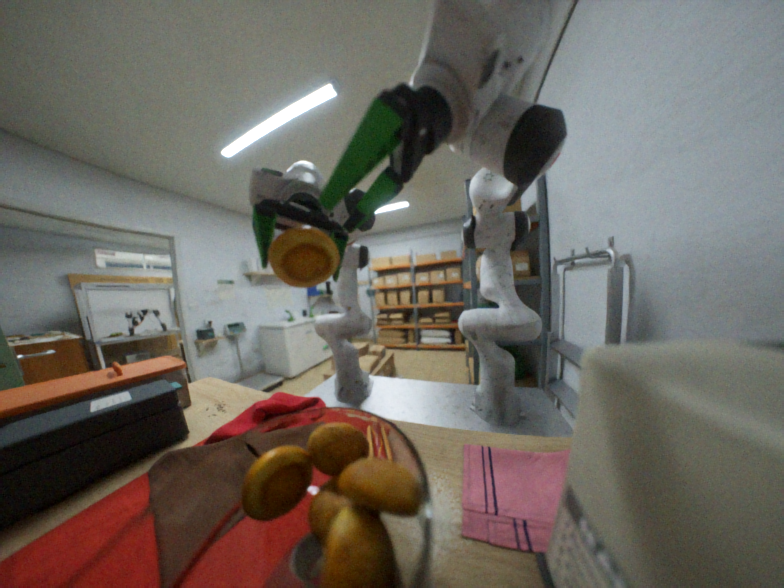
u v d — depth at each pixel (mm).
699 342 95
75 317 2618
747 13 257
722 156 267
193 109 967
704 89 283
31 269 2348
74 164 1129
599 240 613
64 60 720
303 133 1347
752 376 59
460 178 2180
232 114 1070
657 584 63
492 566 159
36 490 212
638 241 453
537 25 151
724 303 272
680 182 327
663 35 331
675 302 359
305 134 1360
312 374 2734
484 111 187
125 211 1372
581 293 740
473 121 187
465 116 177
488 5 147
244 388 623
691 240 318
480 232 583
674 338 360
